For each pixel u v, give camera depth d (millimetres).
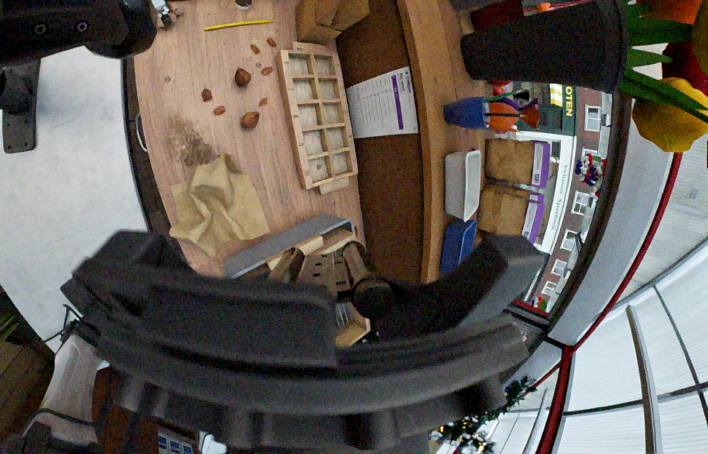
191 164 310
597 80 150
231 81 303
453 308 50
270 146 405
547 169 446
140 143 277
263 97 358
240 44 279
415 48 265
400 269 576
